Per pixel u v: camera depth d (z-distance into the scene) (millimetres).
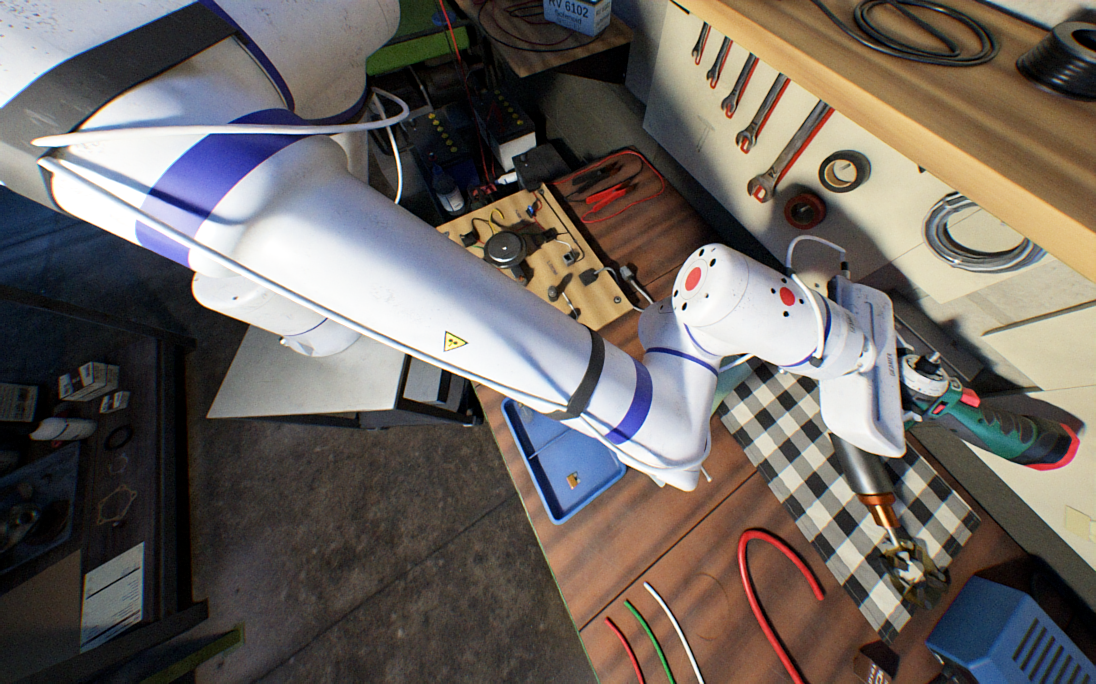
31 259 1756
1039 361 423
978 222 414
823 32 292
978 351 491
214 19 209
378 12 306
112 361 1363
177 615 1045
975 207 410
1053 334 401
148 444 1223
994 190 214
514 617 1135
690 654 487
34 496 1136
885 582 535
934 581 524
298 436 1385
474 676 1066
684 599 519
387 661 1077
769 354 368
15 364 1495
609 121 1097
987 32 294
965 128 231
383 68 1529
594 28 726
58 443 1205
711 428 640
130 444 1221
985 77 264
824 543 558
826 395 406
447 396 1276
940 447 612
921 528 571
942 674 471
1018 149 222
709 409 413
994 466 527
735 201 748
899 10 309
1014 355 442
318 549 1209
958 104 245
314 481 1310
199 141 193
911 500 590
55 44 170
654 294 778
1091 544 463
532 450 611
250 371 795
